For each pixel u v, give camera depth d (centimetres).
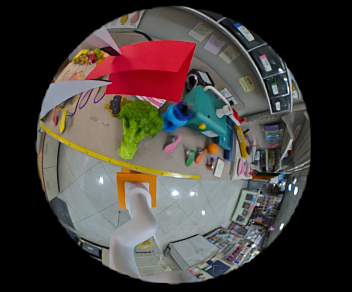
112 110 23.8
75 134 17.0
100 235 53.2
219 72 34.2
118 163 24.9
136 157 28.0
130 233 12.2
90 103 19.9
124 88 10.4
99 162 84.4
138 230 13.2
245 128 69.7
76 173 62.7
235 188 237.3
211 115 28.2
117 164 24.7
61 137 12.7
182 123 24.6
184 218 134.8
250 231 138.2
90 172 75.7
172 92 9.9
